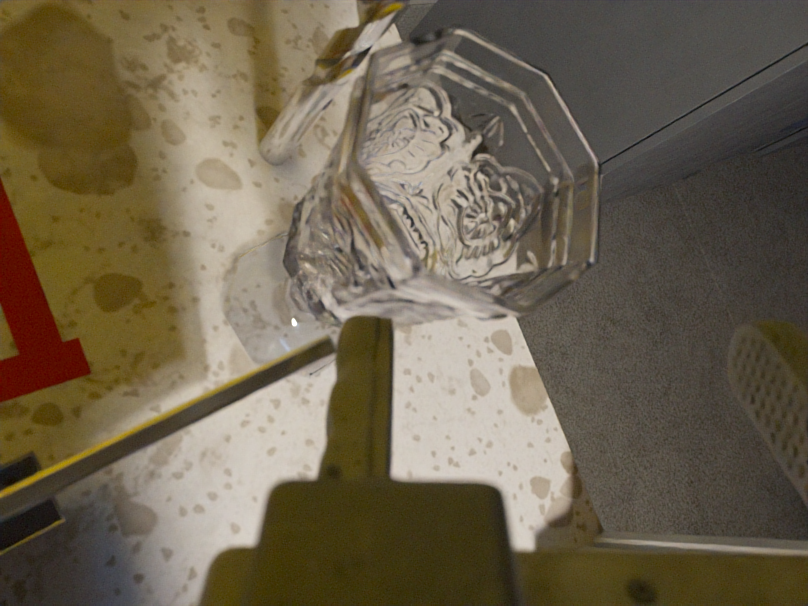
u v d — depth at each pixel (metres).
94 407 0.280
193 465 0.293
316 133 0.367
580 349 1.584
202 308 0.312
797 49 0.871
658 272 1.790
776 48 0.881
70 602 0.259
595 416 1.553
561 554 0.104
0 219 0.281
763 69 0.910
